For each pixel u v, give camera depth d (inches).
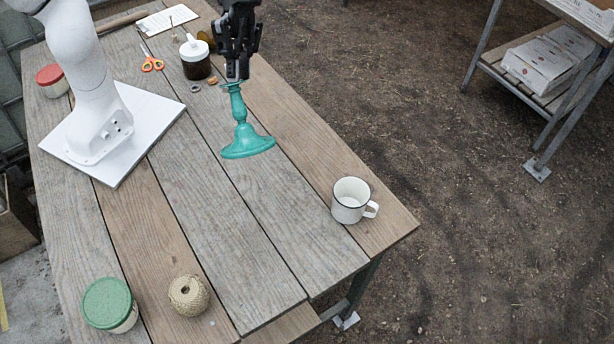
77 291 28.38
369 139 83.61
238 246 31.98
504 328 56.67
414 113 89.66
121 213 33.51
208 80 45.42
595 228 69.27
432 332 56.81
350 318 58.15
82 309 24.67
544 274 62.92
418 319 58.27
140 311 27.82
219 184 36.06
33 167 36.49
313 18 116.56
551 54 83.28
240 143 25.40
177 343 26.42
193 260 30.95
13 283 58.07
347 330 57.11
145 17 55.97
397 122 87.48
